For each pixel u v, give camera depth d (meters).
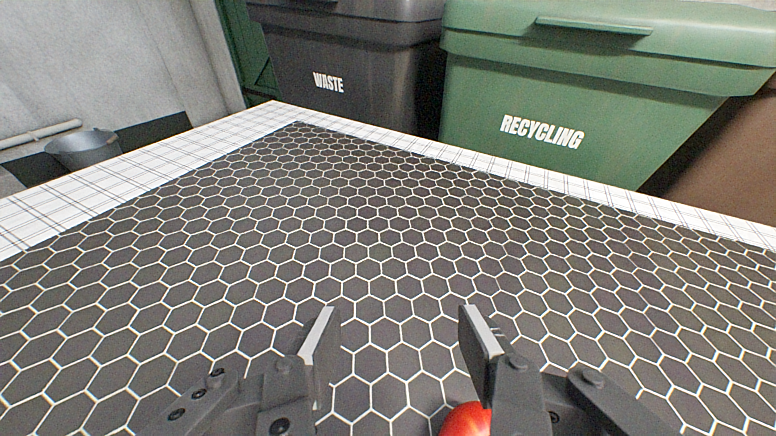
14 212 0.389
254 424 0.077
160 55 1.887
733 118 0.597
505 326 0.298
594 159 0.618
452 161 0.579
